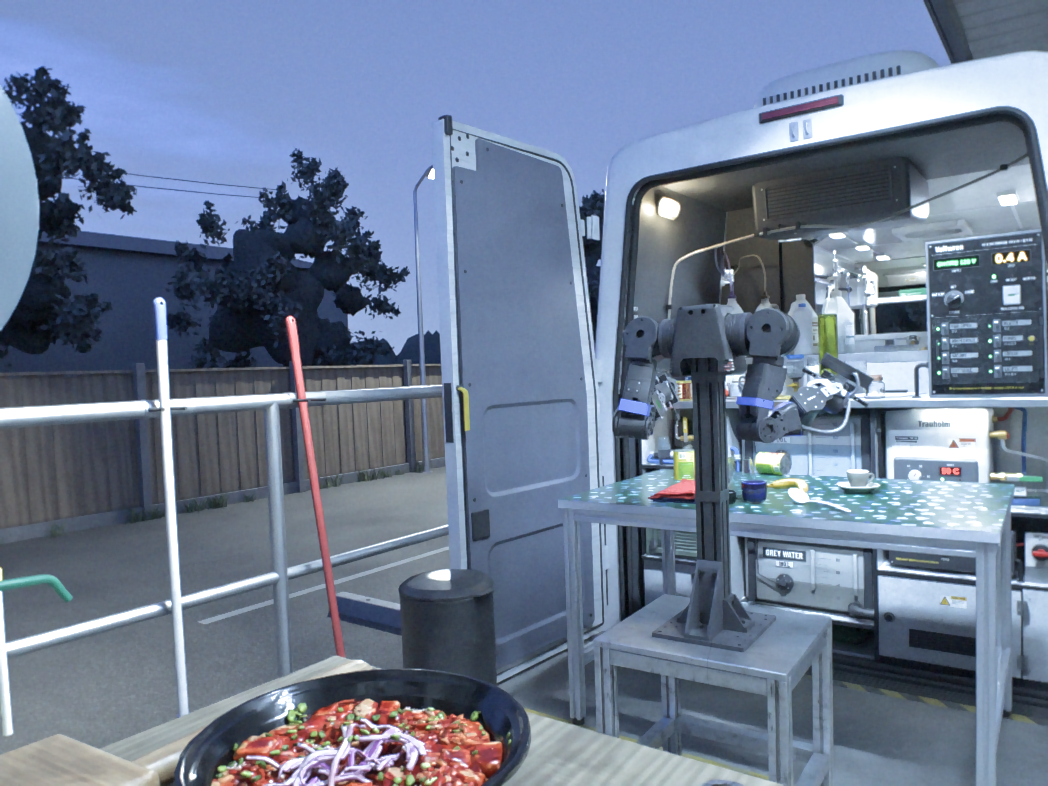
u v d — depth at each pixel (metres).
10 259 0.532
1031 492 2.748
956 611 2.540
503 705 0.442
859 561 2.816
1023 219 4.399
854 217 3.087
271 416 2.074
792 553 2.961
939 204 3.897
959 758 2.028
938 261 2.550
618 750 0.474
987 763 1.691
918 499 2.071
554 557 2.902
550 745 0.484
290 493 11.250
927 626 2.597
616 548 3.217
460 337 2.523
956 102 2.380
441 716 0.455
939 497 2.087
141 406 1.782
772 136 2.737
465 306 2.535
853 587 2.825
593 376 3.105
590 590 3.062
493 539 2.629
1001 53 4.525
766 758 2.087
